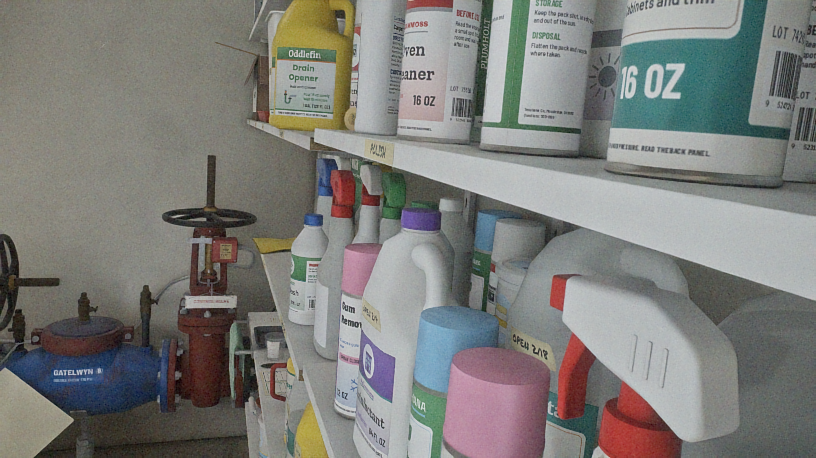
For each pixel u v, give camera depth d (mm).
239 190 2694
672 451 251
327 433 679
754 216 146
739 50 210
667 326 238
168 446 2776
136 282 2635
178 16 2502
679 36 217
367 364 611
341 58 1140
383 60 658
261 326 1974
